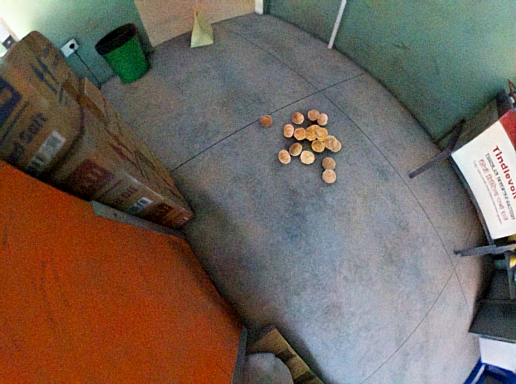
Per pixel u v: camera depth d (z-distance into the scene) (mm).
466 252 563
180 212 582
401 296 606
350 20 794
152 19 1366
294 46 1059
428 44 503
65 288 116
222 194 733
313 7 909
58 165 179
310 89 914
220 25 1179
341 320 592
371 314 592
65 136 165
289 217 709
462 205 726
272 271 651
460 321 522
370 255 663
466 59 353
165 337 218
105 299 165
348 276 642
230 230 693
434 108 732
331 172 721
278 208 719
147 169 431
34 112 101
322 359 545
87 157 202
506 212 305
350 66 1011
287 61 994
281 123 836
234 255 667
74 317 106
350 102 896
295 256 667
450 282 603
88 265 171
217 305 512
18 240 79
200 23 891
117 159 271
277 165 771
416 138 845
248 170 764
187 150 792
